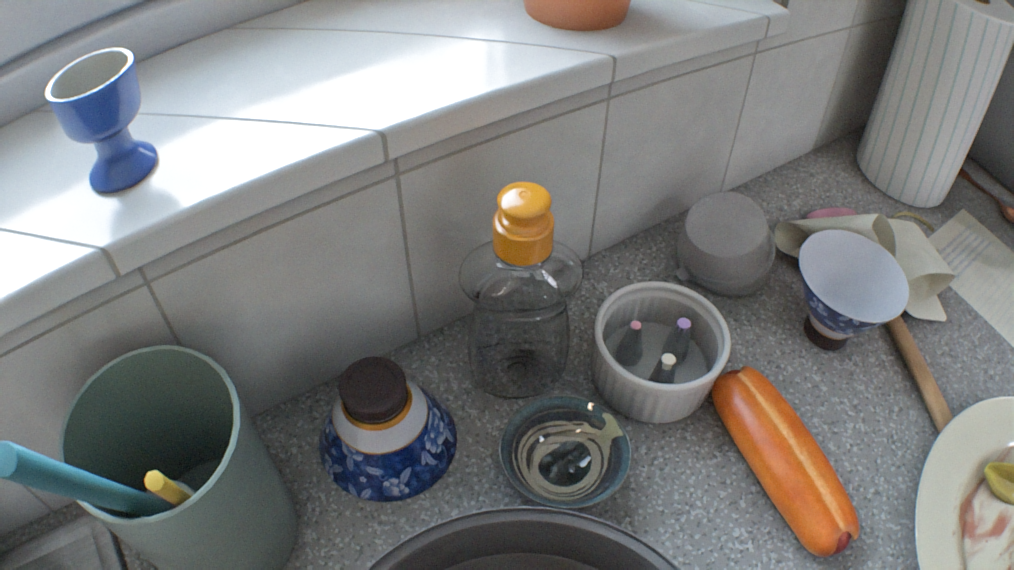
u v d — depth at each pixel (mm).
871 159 614
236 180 317
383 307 452
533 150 431
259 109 357
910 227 543
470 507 411
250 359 412
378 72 379
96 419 326
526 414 419
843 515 370
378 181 378
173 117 357
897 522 393
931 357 483
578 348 491
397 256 427
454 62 386
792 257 553
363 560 386
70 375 333
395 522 404
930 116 529
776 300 522
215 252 344
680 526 401
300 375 450
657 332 491
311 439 440
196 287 351
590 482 408
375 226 400
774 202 599
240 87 374
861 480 416
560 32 412
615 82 429
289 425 447
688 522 403
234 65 393
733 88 505
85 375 340
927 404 445
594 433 424
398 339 484
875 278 474
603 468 411
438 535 343
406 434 399
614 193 511
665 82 456
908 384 466
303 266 388
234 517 310
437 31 413
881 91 582
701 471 426
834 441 437
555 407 426
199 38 423
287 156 328
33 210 307
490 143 406
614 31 416
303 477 422
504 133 407
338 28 419
